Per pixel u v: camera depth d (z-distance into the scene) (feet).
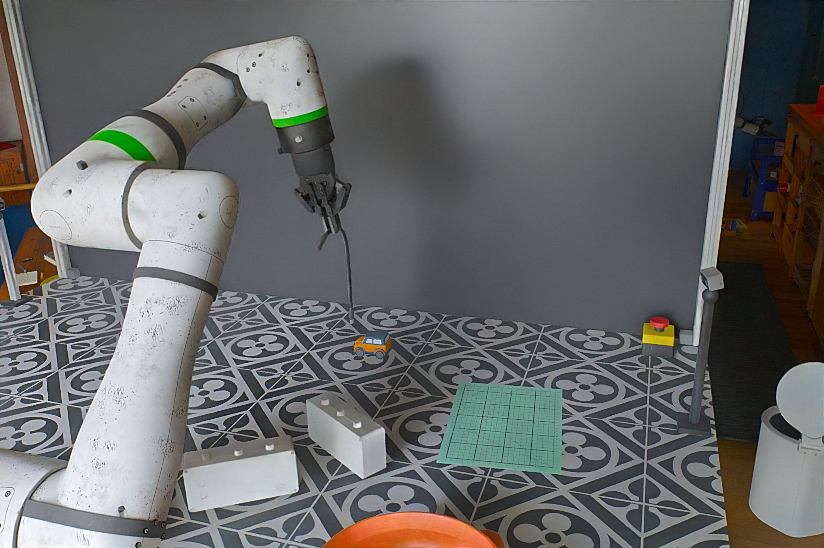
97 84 6.663
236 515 3.877
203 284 2.980
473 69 5.564
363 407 4.898
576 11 5.201
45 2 6.540
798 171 13.679
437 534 3.364
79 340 6.018
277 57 4.072
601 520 3.772
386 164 6.048
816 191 11.545
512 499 3.949
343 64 5.872
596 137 5.452
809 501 6.786
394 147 5.976
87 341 5.996
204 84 4.026
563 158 5.580
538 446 4.403
